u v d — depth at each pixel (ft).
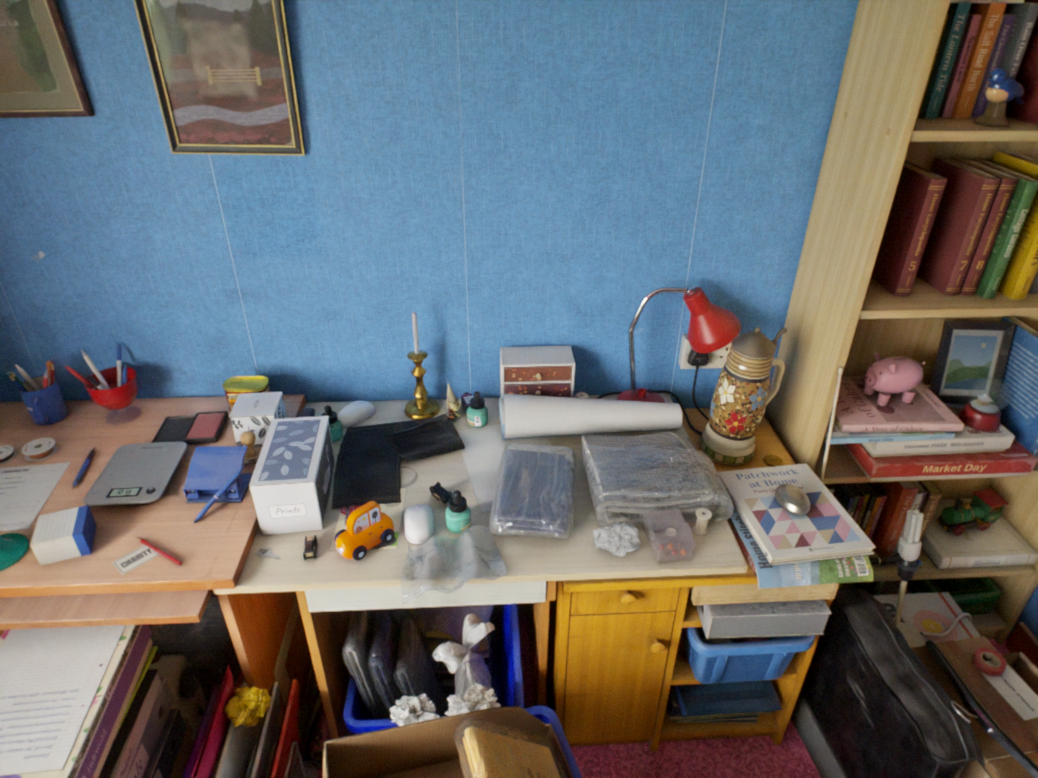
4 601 4.161
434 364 5.684
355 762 3.920
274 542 4.355
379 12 4.329
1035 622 6.262
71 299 5.204
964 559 6.029
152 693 4.500
